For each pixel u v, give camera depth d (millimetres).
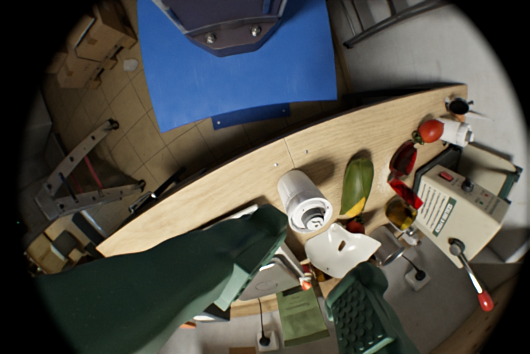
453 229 209
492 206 107
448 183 220
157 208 249
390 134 245
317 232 360
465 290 205
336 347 330
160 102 252
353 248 322
